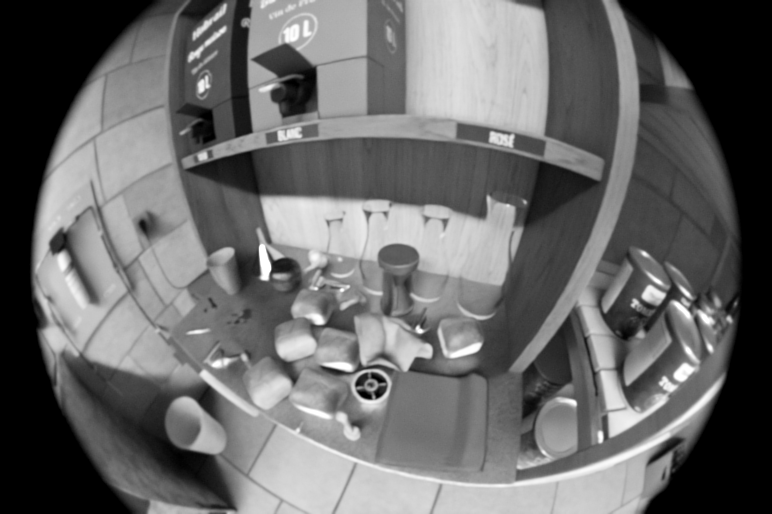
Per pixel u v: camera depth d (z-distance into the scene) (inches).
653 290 5.50
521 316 13.68
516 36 7.53
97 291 11.78
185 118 10.74
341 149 17.47
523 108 11.07
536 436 11.19
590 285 12.16
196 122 8.99
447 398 11.80
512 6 5.62
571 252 8.27
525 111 11.14
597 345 8.04
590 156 5.39
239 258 22.35
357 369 13.95
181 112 8.22
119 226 15.77
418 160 16.23
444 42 9.79
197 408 27.06
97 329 11.14
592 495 11.43
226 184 18.24
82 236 8.00
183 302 31.36
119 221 15.60
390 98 10.39
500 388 12.23
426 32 9.56
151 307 23.80
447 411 11.12
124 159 13.18
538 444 10.61
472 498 21.80
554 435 10.83
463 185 16.26
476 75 10.81
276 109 8.94
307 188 20.87
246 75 8.95
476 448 8.66
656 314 6.61
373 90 8.16
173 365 27.86
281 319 17.22
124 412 12.10
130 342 18.31
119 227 15.81
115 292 15.70
